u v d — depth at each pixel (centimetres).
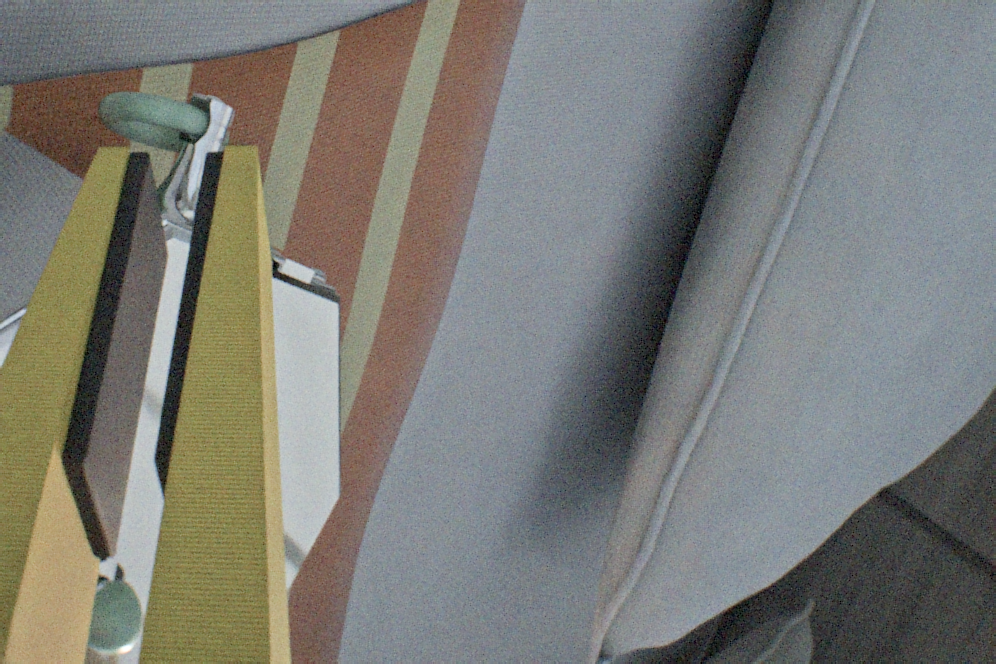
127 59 29.3
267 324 11.5
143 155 12.2
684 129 53.4
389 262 40.4
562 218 48.4
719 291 51.3
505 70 40.9
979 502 87.4
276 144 34.1
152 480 25.2
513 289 47.8
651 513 52.8
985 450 87.0
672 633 53.9
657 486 52.8
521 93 42.6
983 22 45.1
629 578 53.0
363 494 45.3
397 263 40.8
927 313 49.2
